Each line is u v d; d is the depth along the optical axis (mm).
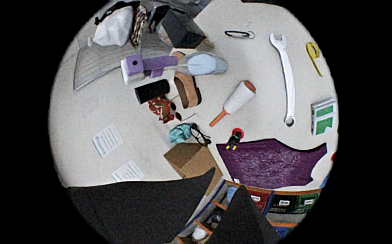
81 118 261
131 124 603
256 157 256
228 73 211
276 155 183
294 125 119
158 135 749
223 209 723
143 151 634
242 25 90
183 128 512
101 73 361
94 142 344
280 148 166
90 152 296
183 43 116
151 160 663
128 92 601
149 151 669
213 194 1076
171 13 68
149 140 687
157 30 441
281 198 346
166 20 86
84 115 288
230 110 226
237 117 267
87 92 299
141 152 621
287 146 148
